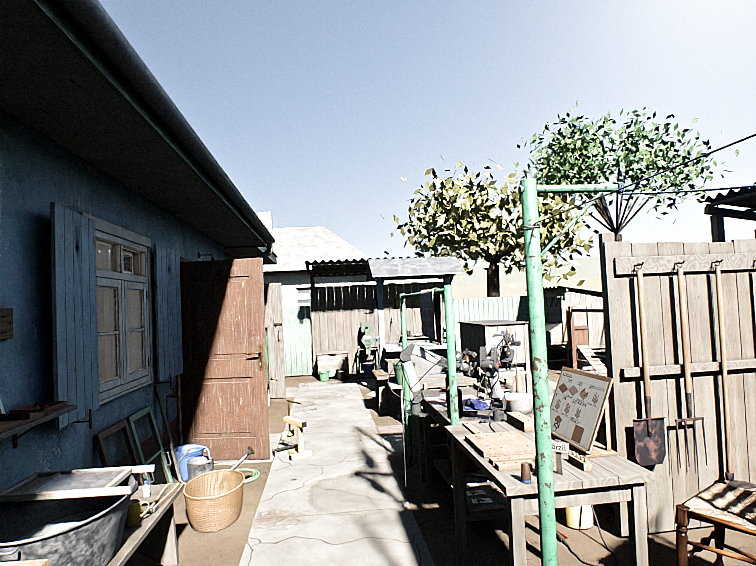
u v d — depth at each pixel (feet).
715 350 9.919
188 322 16.217
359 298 35.264
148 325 13.398
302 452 15.920
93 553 6.329
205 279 16.274
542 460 4.916
